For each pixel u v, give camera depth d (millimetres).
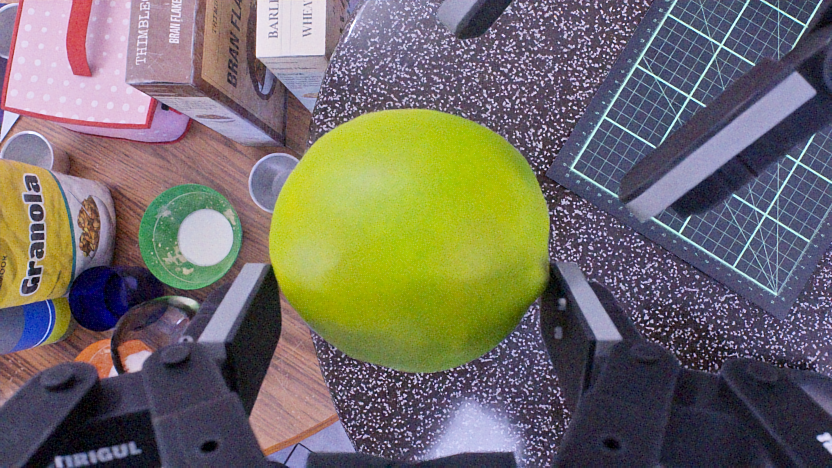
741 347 424
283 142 754
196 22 484
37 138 750
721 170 103
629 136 434
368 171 113
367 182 111
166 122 707
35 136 743
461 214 108
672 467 99
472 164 114
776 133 97
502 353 435
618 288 432
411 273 106
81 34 651
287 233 120
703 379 100
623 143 434
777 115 93
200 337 106
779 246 424
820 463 75
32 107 675
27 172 609
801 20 430
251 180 712
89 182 717
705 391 97
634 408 79
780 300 422
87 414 90
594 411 79
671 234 429
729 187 104
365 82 451
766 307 422
